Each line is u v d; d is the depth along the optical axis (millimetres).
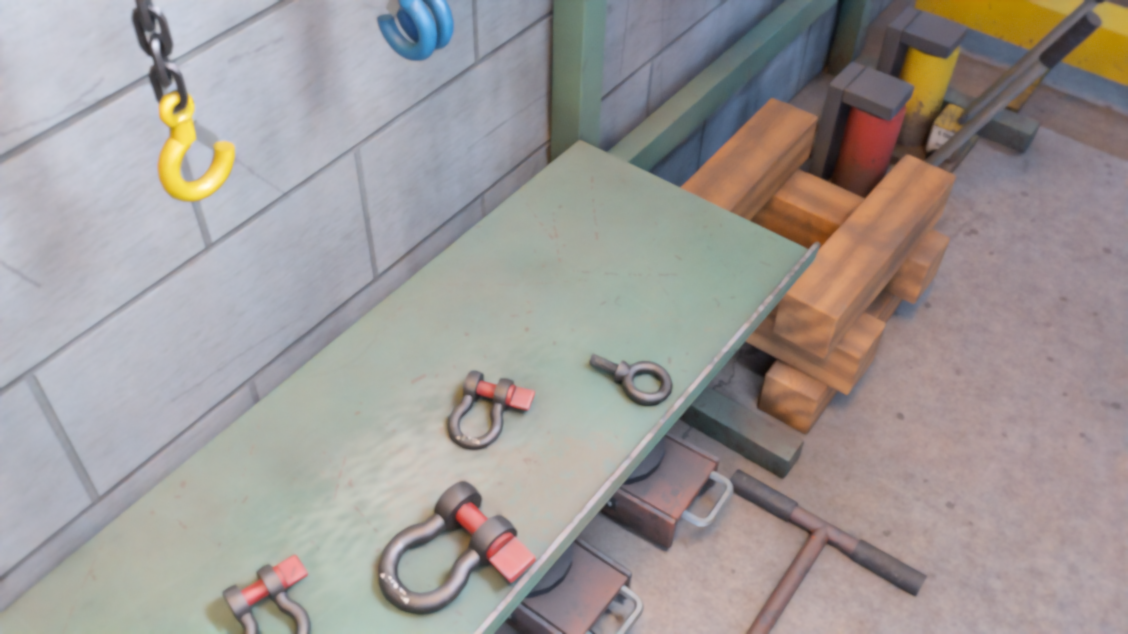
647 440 1083
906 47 2076
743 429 1618
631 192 1369
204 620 956
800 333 1545
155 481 1149
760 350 1794
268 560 999
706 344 1195
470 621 962
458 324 1206
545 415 1122
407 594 958
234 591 939
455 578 962
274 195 1094
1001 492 1612
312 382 1144
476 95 1308
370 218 1247
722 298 1244
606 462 1083
